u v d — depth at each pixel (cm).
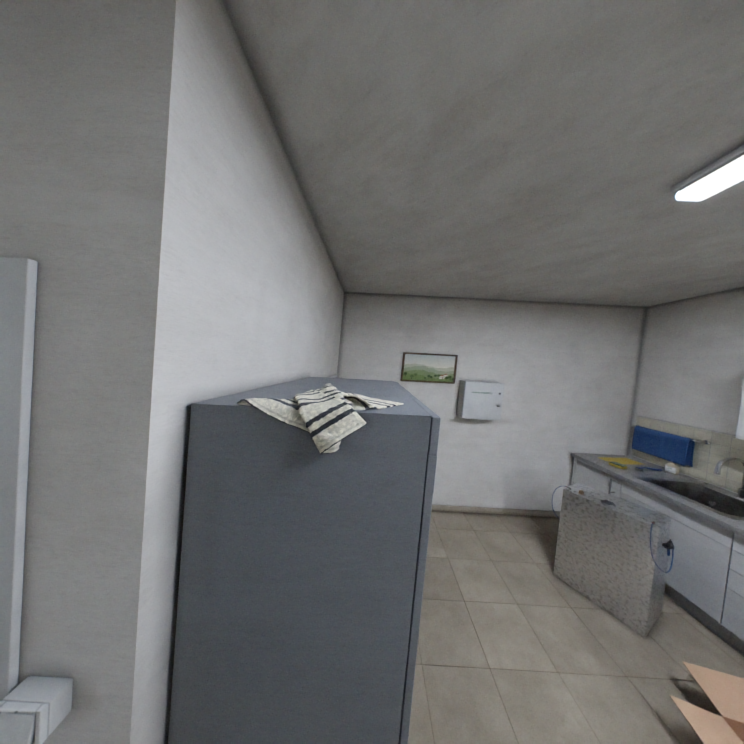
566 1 44.1
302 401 46.4
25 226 38.3
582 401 237.9
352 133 71.7
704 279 162.6
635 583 138.3
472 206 101.3
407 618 47.0
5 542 38.7
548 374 237.3
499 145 73.1
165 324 40.3
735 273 151.2
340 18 47.8
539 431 239.1
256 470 46.3
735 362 173.2
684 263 141.6
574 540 163.7
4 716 36.7
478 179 86.7
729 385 175.0
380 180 89.5
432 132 70.1
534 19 46.5
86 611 40.2
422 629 132.3
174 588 47.7
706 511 141.7
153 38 37.2
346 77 57.6
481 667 116.8
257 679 47.6
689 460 189.3
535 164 79.1
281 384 87.5
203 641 47.5
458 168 82.3
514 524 226.5
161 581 44.4
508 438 239.6
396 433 45.8
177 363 43.5
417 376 237.5
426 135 71.1
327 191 96.8
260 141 63.8
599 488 206.9
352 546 46.6
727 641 133.4
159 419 40.8
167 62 37.3
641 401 230.9
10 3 37.2
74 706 40.7
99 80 37.5
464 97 60.6
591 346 236.1
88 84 37.5
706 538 140.7
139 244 38.2
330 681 47.5
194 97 41.9
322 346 161.0
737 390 171.0
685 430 196.3
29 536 39.8
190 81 40.8
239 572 47.0
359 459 46.1
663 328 218.6
